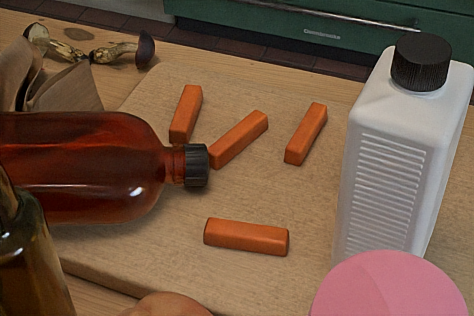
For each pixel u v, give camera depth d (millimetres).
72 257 492
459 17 1837
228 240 488
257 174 545
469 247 493
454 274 477
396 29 1855
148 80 627
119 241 500
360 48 2008
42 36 686
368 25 1876
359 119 373
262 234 484
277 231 486
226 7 2071
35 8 2374
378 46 1983
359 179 401
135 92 616
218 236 487
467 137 570
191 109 576
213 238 490
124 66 678
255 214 516
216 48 2203
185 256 490
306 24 2015
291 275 478
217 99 608
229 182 539
